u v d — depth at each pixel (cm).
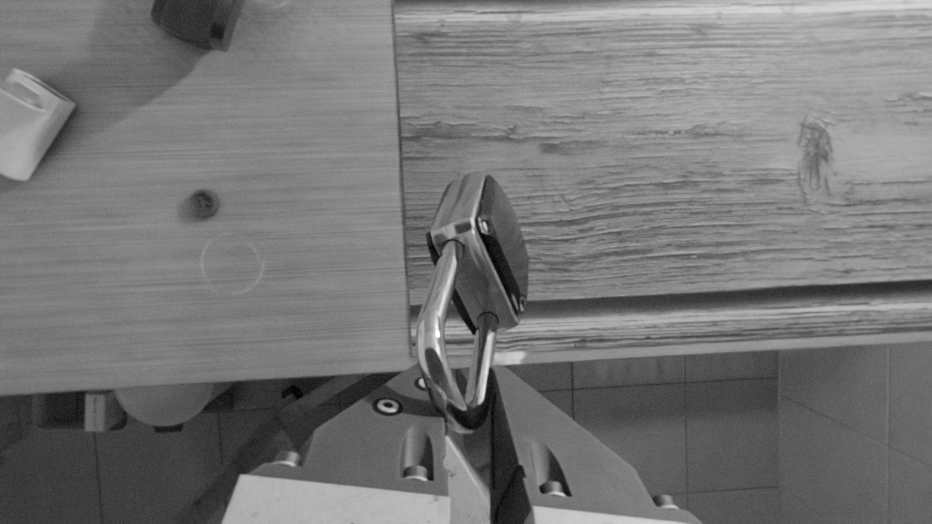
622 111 40.4
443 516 10.3
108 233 38.9
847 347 114.0
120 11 37.9
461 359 41.0
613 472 12.8
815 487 126.1
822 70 41.1
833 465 119.9
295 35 38.8
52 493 128.5
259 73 38.8
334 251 39.9
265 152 39.2
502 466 13.8
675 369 135.9
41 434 127.5
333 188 39.6
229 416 129.8
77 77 38.1
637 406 135.9
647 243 41.2
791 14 40.7
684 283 41.6
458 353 40.9
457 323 40.7
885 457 105.6
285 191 39.4
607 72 40.2
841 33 41.0
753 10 40.5
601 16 39.9
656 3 40.0
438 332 13.9
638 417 136.1
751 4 40.5
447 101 39.6
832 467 120.2
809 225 41.9
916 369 97.7
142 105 38.4
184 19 38.1
